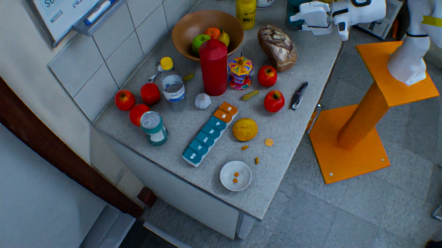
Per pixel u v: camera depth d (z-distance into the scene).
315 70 1.005
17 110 0.596
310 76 0.993
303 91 0.951
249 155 0.857
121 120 0.922
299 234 1.584
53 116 0.747
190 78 0.982
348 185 1.713
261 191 0.805
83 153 0.948
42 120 0.712
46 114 0.718
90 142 0.962
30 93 0.635
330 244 1.545
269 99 0.882
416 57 1.020
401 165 1.759
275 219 1.632
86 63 0.775
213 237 1.591
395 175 1.728
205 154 0.831
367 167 1.752
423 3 0.867
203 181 0.822
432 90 1.126
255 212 0.776
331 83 2.085
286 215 1.641
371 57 1.212
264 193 0.802
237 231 1.465
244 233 1.318
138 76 1.006
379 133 1.880
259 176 0.826
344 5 0.837
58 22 0.612
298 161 1.801
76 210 1.214
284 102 0.893
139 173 1.259
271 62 1.003
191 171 0.837
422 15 0.877
